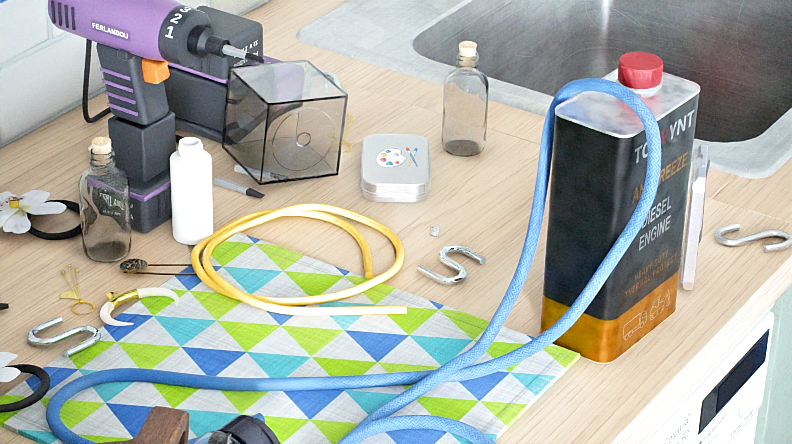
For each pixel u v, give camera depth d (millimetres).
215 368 1456
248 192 1684
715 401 1613
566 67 2280
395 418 1388
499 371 1460
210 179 1597
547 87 2252
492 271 1590
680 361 1484
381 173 1689
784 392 1792
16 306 1530
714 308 1549
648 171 1392
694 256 1546
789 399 1813
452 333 1503
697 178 1517
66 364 1456
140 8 1548
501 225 1654
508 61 2156
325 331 1502
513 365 1468
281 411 1411
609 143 1390
